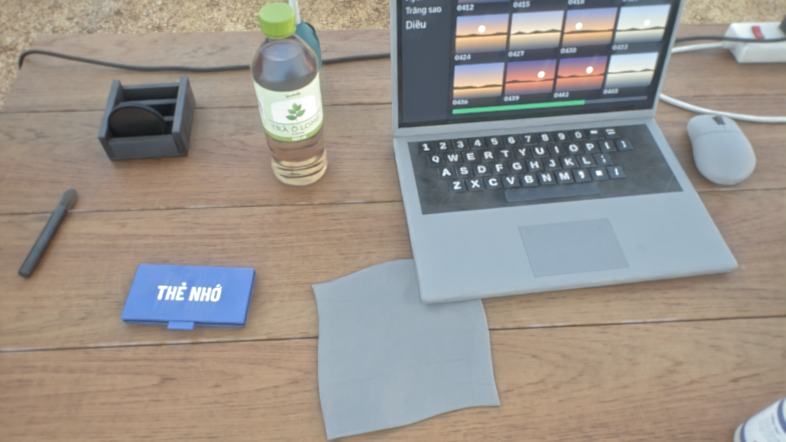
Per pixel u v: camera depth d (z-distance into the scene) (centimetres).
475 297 59.3
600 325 58.9
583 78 70.6
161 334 57.1
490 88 69.7
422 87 68.5
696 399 54.4
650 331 58.5
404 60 66.3
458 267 60.6
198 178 69.4
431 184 67.4
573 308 59.9
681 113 78.3
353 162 71.5
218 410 52.7
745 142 69.6
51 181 68.6
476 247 62.2
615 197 66.9
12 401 52.8
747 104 79.7
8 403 52.7
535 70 69.1
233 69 81.1
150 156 70.7
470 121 72.0
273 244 63.9
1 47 206.9
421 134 72.2
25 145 72.0
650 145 72.0
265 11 53.6
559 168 69.2
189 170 70.1
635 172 69.3
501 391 54.4
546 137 72.2
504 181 67.7
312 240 64.3
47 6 222.5
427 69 67.3
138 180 69.0
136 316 56.7
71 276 60.8
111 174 69.4
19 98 77.0
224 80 80.1
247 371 55.0
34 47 83.5
